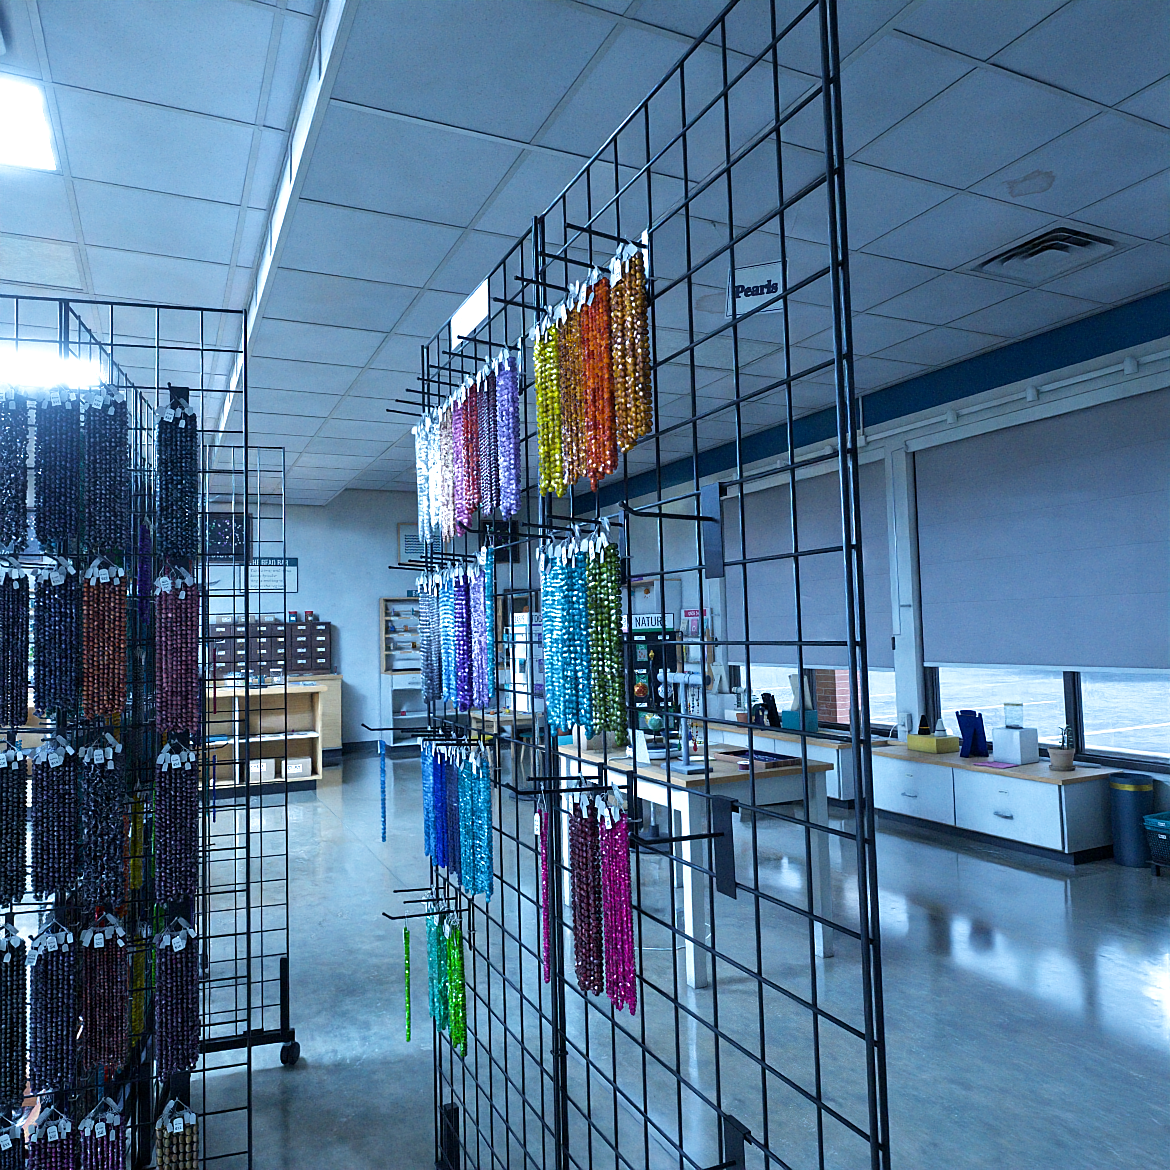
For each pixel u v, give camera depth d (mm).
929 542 6186
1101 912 3912
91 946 1477
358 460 7589
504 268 1403
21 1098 1432
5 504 1484
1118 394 4918
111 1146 1454
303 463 7655
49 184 3294
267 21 2456
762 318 4949
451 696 1541
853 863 4817
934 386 6086
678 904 4191
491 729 10422
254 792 7392
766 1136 794
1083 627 5146
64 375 1557
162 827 1510
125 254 3906
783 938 3700
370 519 10362
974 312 4945
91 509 1512
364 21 2165
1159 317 4712
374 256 3510
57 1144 1435
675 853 4466
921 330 5233
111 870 1470
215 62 2623
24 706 1470
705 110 874
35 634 1476
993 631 5704
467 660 1460
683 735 3454
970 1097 2431
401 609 10436
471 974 3405
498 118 2589
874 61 2705
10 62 2606
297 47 2568
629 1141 2268
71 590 1501
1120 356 4904
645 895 4347
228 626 9400
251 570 9741
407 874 4847
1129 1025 2830
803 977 3287
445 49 2273
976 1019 2903
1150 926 3720
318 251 3451
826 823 3515
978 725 5470
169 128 2953
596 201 3105
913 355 5723
